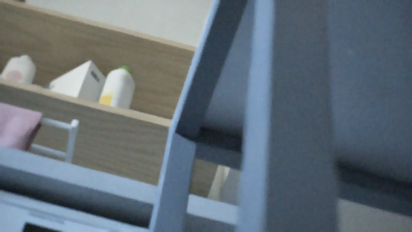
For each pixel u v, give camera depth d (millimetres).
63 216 1011
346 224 1945
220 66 786
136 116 1766
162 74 2089
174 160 811
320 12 381
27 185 1034
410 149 868
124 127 1780
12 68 1927
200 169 1840
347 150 877
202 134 860
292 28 360
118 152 1829
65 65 2098
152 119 1772
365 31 778
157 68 2078
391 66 801
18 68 1931
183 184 787
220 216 1047
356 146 872
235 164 866
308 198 272
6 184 1037
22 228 972
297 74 331
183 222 746
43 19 2011
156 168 1850
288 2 379
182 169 804
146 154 1825
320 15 379
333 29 780
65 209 1021
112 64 2083
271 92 315
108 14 2525
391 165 885
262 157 283
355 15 768
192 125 836
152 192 1050
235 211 1062
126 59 2069
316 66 341
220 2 740
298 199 270
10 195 1013
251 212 272
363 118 847
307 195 273
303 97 319
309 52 348
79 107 1755
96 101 1905
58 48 2065
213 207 1057
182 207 762
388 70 805
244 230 275
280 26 358
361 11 764
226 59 815
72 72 1974
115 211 1049
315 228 261
